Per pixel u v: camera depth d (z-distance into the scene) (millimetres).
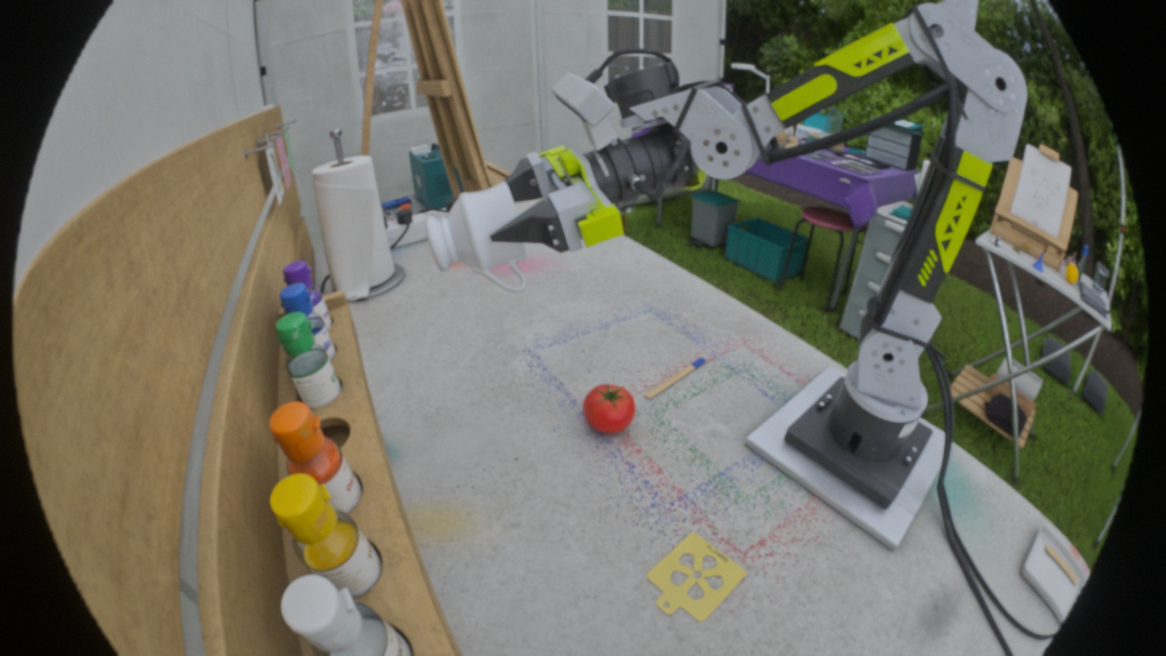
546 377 578
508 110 2421
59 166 185
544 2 2179
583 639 302
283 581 188
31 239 138
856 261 2593
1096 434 1087
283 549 210
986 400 1304
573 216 351
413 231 968
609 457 465
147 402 120
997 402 1215
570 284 790
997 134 223
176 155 190
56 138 158
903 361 349
